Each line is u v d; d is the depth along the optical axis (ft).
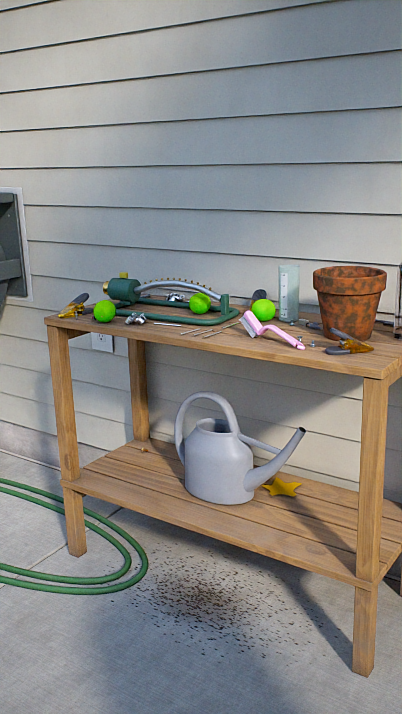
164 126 6.056
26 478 7.959
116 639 5.279
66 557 6.374
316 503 5.626
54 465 8.245
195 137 5.897
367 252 5.278
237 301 6.091
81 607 5.665
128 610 5.609
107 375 7.250
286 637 5.244
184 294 6.408
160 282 5.662
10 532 6.827
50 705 4.666
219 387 6.447
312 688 4.742
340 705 4.591
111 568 6.184
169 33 5.787
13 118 7.065
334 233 5.400
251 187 5.711
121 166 6.442
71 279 7.208
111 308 5.430
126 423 7.262
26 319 7.770
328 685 4.764
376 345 4.640
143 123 6.178
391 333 4.923
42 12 6.505
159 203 6.280
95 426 7.573
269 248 5.753
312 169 5.375
